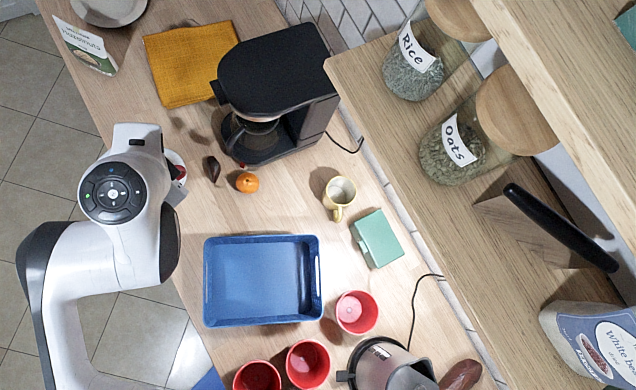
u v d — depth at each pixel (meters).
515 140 0.374
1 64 1.838
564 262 0.513
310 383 0.874
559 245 0.487
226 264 0.961
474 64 0.596
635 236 0.257
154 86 1.035
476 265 0.521
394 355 0.846
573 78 0.263
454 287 0.518
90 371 0.461
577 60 0.267
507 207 0.489
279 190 1.036
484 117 0.381
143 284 0.482
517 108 0.383
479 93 0.390
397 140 0.541
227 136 1.003
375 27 0.777
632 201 0.249
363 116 0.540
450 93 0.576
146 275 0.471
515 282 0.527
